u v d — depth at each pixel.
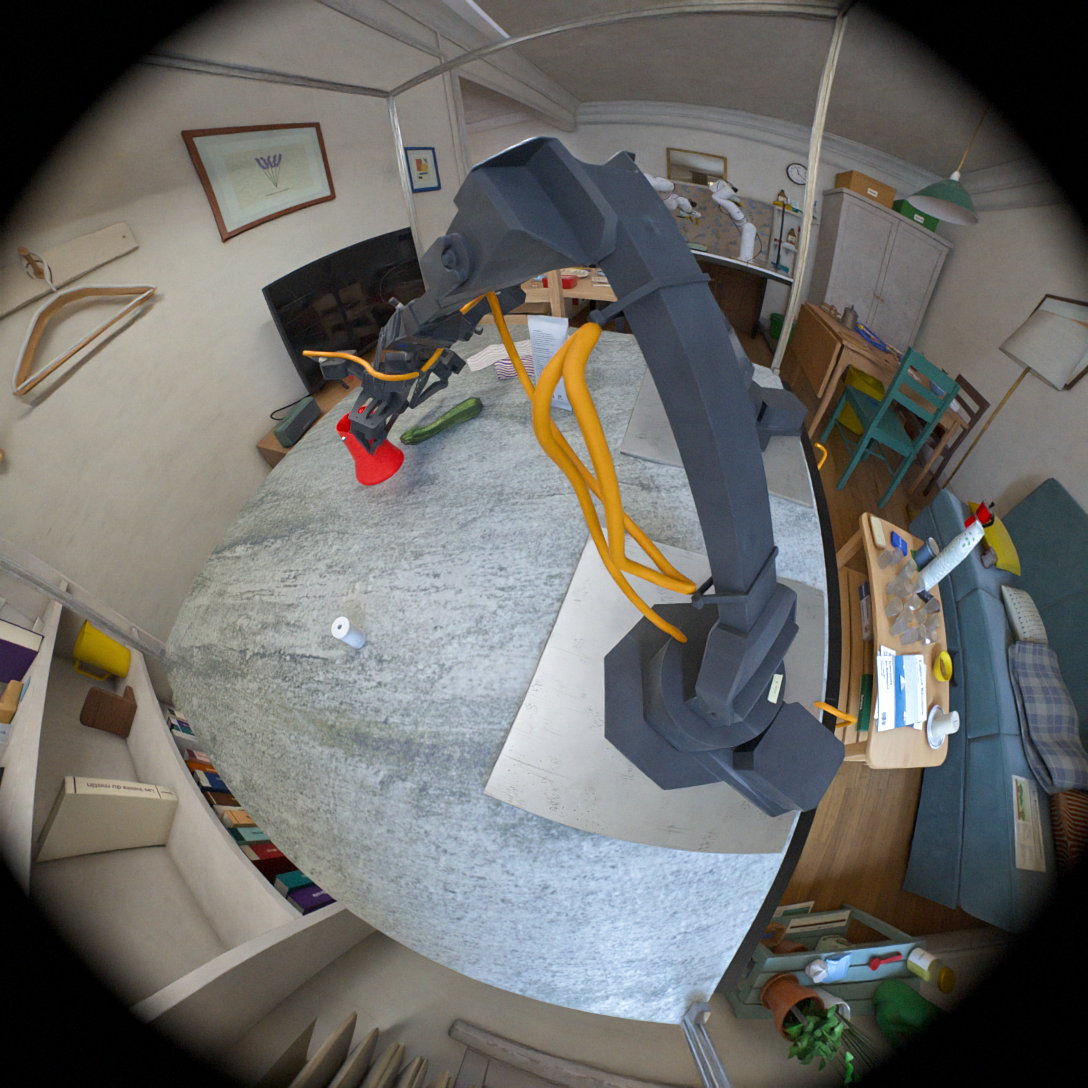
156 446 0.465
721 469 0.120
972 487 0.867
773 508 0.443
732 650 0.165
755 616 0.162
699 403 0.110
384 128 0.474
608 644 0.349
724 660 0.169
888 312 1.331
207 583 0.448
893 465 1.450
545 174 0.072
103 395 0.224
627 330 2.521
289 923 0.112
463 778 0.282
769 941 0.260
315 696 0.333
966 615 0.513
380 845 0.228
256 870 0.166
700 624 0.269
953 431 0.753
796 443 0.516
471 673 0.349
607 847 0.229
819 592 0.348
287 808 0.237
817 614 0.332
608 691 0.311
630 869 0.209
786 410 0.493
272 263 0.574
